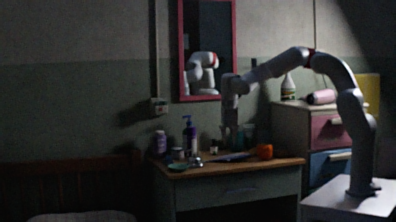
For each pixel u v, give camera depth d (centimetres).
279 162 201.8
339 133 212.2
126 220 186.7
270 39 239.1
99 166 209.1
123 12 212.1
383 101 270.6
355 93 155.0
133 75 217.1
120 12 211.6
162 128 224.7
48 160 201.4
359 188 161.2
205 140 232.9
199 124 230.9
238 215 240.6
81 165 206.2
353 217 145.0
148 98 220.8
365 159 159.3
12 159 201.9
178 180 187.9
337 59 161.7
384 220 137.7
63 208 206.4
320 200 159.3
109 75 213.3
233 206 238.9
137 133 220.8
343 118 155.9
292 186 206.9
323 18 249.0
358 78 252.6
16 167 196.1
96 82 211.6
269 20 237.7
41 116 204.6
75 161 205.1
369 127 151.7
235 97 192.3
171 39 221.3
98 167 208.9
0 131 198.7
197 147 219.6
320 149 210.2
